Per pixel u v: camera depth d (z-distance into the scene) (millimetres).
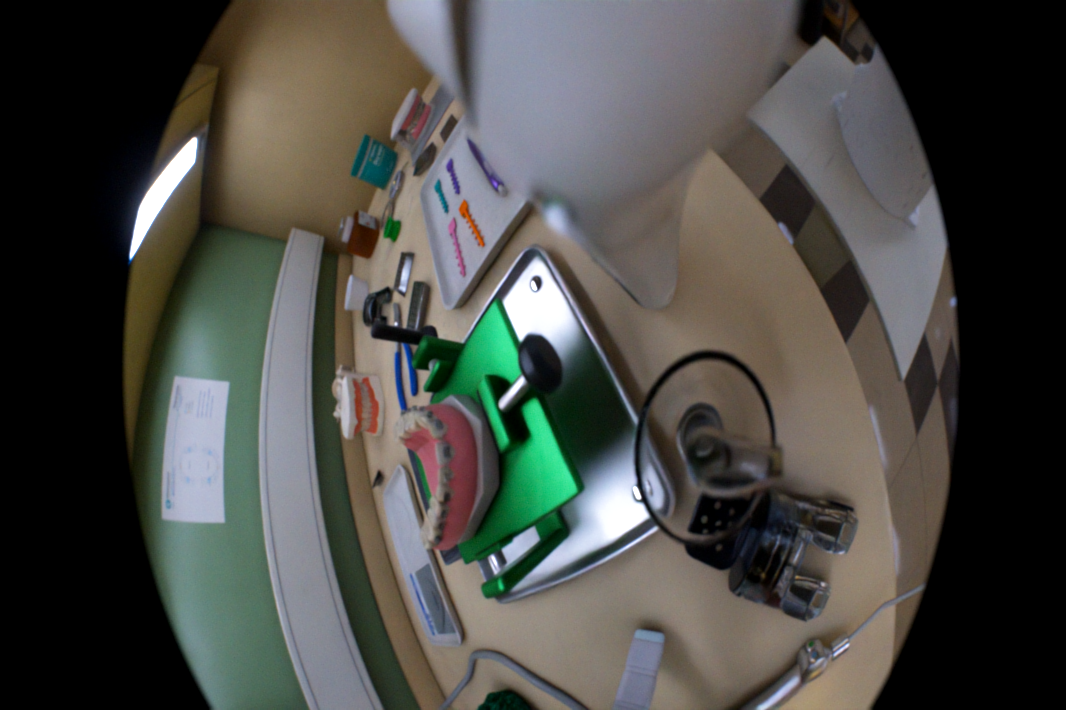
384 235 354
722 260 112
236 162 171
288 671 105
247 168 208
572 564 152
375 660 228
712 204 114
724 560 91
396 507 310
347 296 429
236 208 230
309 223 440
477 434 119
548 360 102
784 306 90
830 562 55
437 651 261
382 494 352
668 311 131
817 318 76
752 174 679
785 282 89
